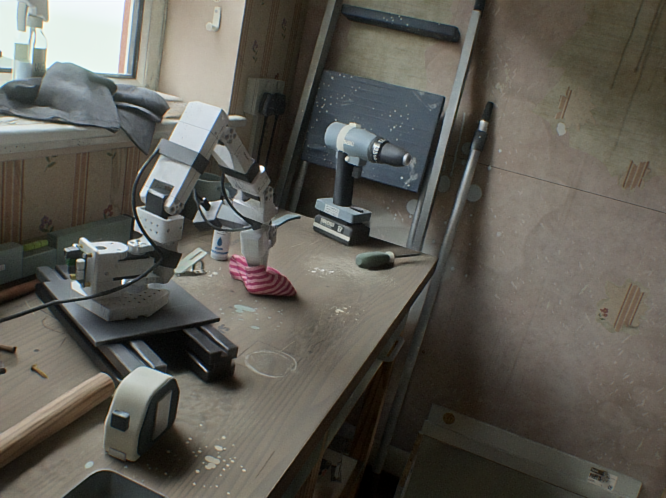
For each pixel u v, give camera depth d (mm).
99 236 928
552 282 1503
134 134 973
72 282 691
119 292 681
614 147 1378
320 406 669
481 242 1542
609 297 1462
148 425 522
